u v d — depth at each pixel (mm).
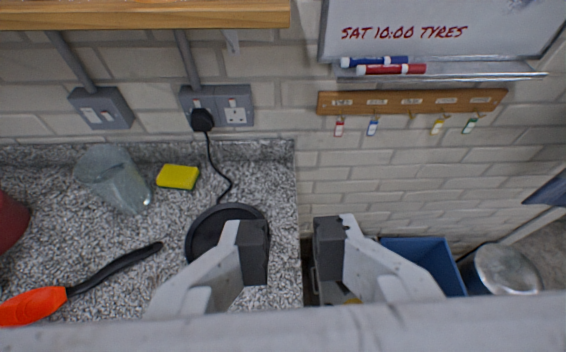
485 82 566
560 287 1371
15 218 553
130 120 580
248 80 543
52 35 430
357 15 434
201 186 649
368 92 559
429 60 501
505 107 630
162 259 538
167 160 688
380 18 440
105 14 255
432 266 1267
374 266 72
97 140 659
